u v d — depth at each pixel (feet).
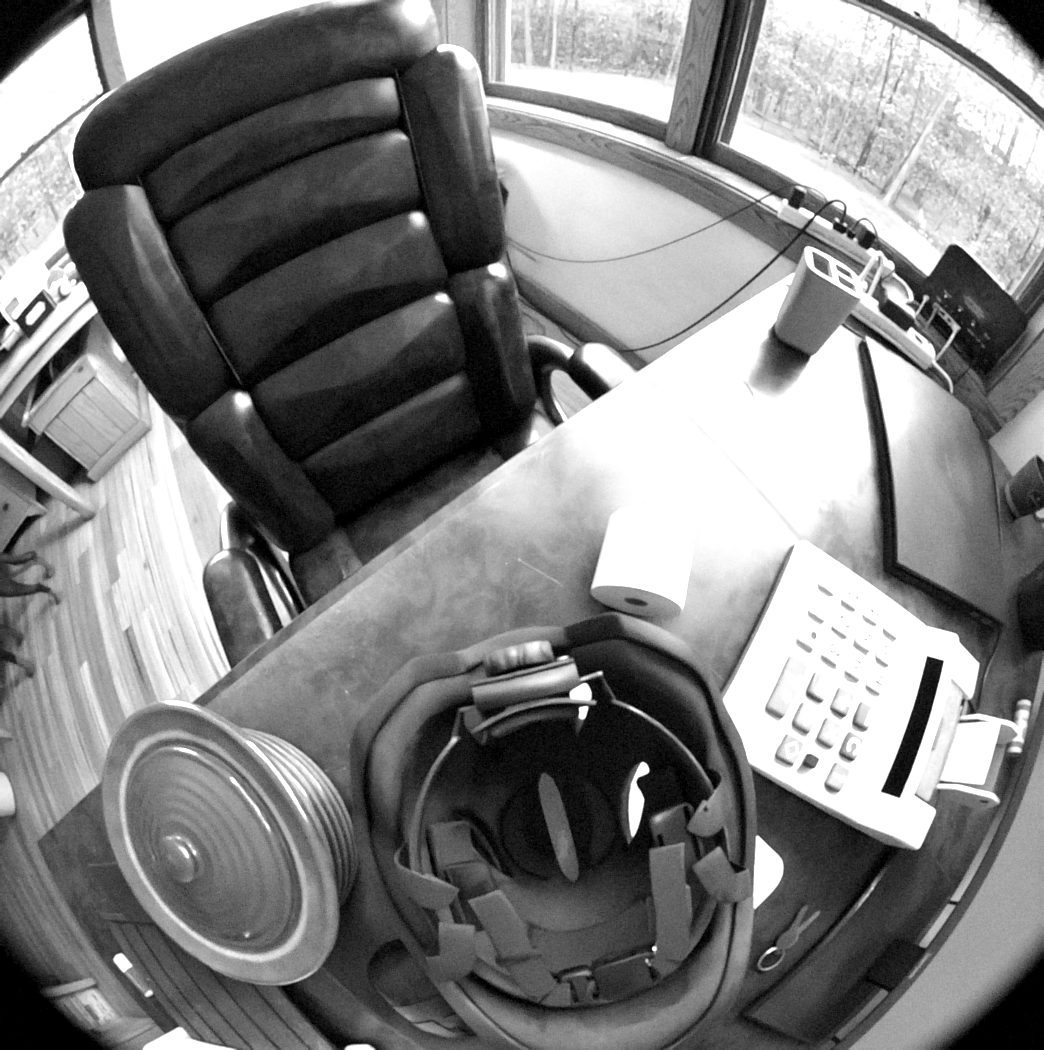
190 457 4.042
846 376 1.437
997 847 0.312
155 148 0.571
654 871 0.399
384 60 0.788
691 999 0.281
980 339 1.433
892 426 1.241
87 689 2.717
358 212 1.189
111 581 3.311
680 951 0.327
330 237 1.207
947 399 1.374
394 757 0.486
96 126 0.349
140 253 0.772
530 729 0.758
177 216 0.813
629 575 0.837
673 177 2.482
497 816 0.696
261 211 0.968
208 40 0.398
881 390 1.326
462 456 2.250
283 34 0.523
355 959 0.565
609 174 2.943
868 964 0.410
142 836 0.426
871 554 1.082
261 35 0.485
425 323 1.617
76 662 2.821
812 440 1.266
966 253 1.204
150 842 0.421
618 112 2.686
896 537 1.037
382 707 0.505
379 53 0.754
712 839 0.526
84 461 3.557
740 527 1.113
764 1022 0.386
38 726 2.293
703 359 1.398
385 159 1.097
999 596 0.928
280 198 0.981
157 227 0.787
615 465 1.187
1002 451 1.549
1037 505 0.995
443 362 1.771
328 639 0.953
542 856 0.649
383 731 0.503
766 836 0.741
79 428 3.251
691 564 1.064
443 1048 0.422
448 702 0.601
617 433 1.235
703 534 1.102
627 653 0.564
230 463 1.420
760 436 1.258
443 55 0.866
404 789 0.536
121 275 0.753
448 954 0.335
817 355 1.475
